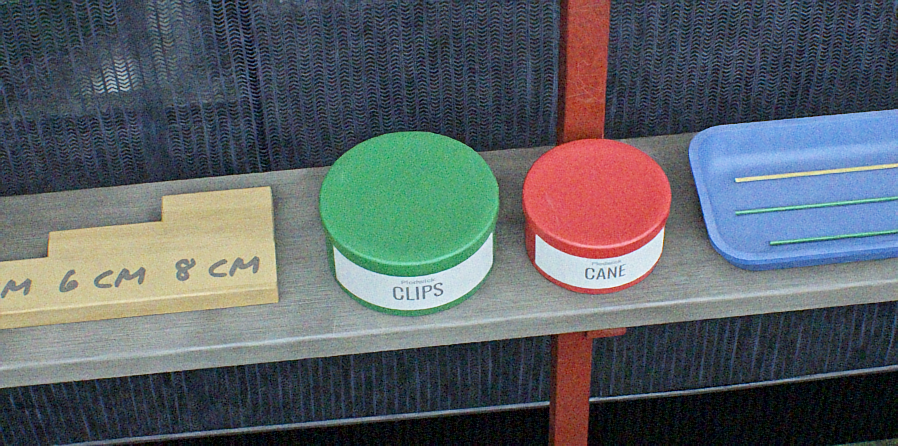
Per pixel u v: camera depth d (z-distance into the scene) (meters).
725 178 1.185
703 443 1.584
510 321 1.121
